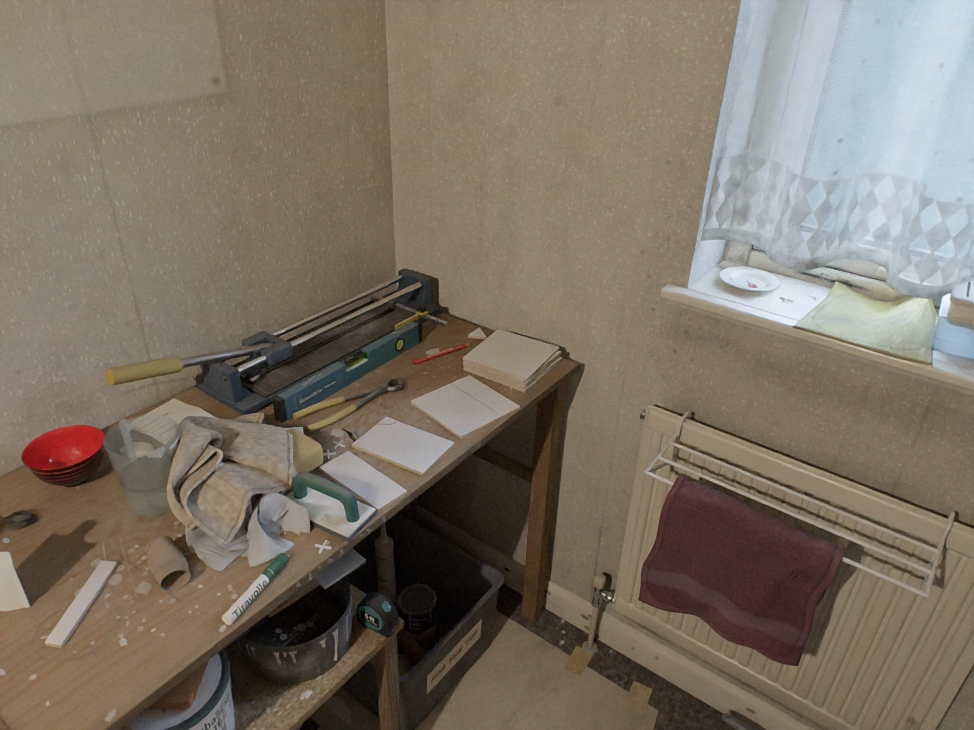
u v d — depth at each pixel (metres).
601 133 1.316
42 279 1.128
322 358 1.470
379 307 1.678
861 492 1.227
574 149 1.363
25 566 1.003
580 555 1.814
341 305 1.564
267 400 1.347
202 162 1.282
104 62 1.096
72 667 0.868
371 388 1.421
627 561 1.646
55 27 1.028
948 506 1.206
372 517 1.100
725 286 1.345
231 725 1.095
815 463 1.322
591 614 1.858
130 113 1.152
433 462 1.215
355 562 1.281
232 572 1.003
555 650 1.847
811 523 1.194
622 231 1.371
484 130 1.471
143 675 0.861
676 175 1.262
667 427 1.415
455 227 1.625
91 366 1.241
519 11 1.318
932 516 1.175
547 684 1.762
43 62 1.030
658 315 1.397
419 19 1.458
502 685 1.756
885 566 1.262
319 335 1.456
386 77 1.566
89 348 1.227
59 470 1.087
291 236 1.500
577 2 1.245
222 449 1.143
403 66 1.531
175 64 1.185
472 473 1.945
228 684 1.068
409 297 1.722
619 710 1.707
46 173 1.082
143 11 1.117
